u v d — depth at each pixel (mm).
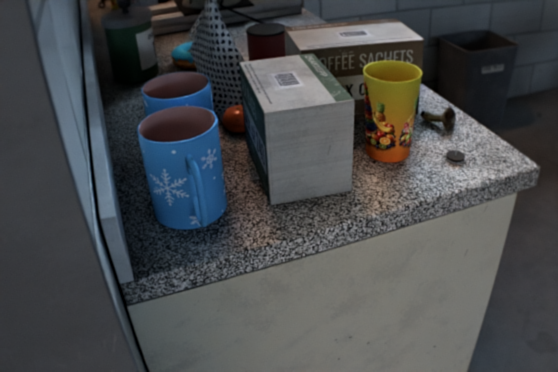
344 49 781
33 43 301
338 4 2307
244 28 1301
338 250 659
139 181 739
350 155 664
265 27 1056
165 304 606
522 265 1831
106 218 519
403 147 738
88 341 441
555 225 2004
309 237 629
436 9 2495
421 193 684
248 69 715
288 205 676
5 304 390
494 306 1681
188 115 658
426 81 2708
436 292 786
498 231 764
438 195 678
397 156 744
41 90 318
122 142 837
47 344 426
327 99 624
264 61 738
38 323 412
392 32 827
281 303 673
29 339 417
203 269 598
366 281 710
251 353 706
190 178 604
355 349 788
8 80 307
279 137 625
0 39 292
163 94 757
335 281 688
